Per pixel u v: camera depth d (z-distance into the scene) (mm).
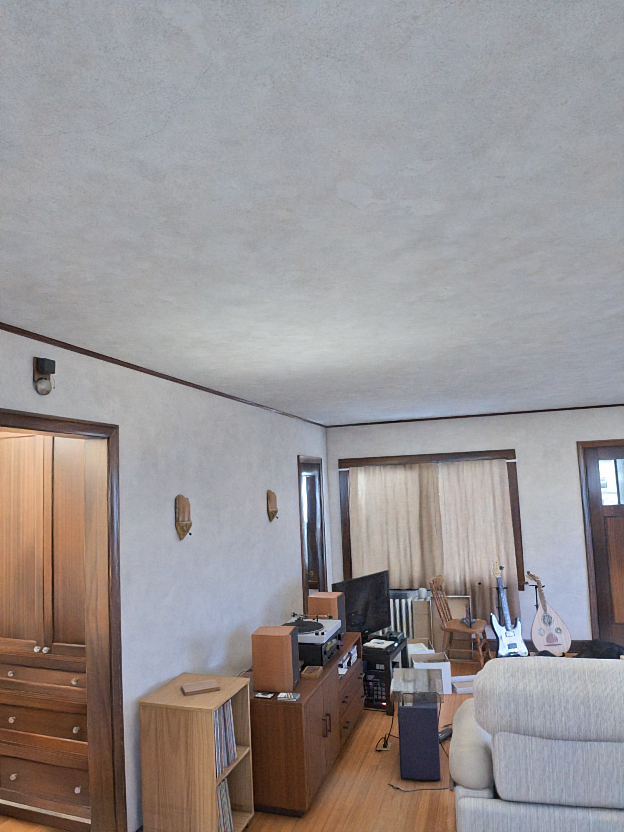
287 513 4997
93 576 2621
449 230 1482
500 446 5816
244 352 2755
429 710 3213
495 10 761
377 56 848
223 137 1041
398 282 1866
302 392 4024
